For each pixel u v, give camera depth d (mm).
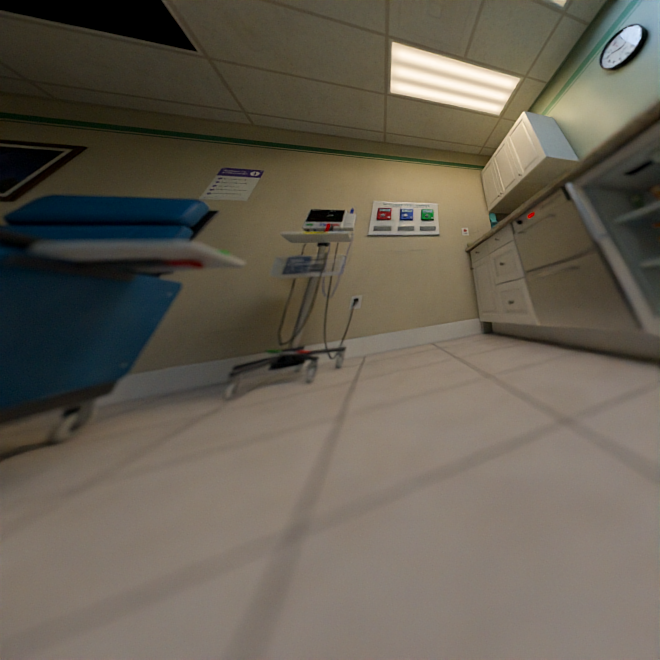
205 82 1921
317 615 206
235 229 1745
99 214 1052
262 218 1856
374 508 313
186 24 1550
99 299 731
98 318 733
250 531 302
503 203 2476
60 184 1571
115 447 616
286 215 1931
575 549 232
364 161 2570
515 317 1376
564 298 1020
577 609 188
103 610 233
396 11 1630
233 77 1911
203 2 1461
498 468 356
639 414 450
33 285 591
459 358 1110
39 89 1812
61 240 950
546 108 2346
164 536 312
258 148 2238
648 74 1395
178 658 190
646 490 286
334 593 221
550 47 2003
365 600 213
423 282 1956
